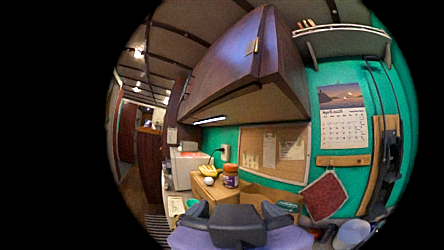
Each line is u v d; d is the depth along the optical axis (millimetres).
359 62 234
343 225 130
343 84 293
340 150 282
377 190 98
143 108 1845
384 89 153
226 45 226
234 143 630
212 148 811
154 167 718
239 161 564
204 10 202
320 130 345
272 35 140
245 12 285
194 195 392
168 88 1031
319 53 336
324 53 325
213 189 334
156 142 828
